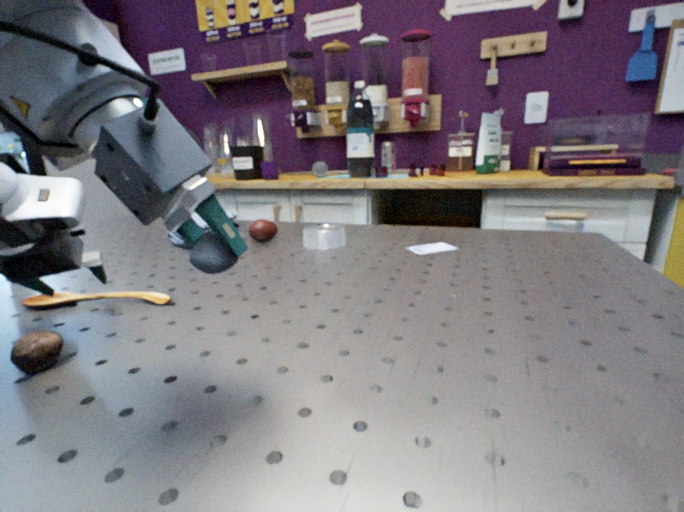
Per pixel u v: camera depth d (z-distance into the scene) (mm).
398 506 221
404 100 1489
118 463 260
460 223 1455
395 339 430
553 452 256
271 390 336
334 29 1677
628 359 363
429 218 1531
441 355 383
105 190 2053
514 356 376
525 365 360
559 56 1402
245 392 334
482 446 264
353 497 228
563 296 522
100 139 242
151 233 1096
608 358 366
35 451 274
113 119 235
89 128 244
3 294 616
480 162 1299
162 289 612
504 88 1496
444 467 247
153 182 241
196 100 2052
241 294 576
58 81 222
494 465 261
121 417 307
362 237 949
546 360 371
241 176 1470
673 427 275
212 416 305
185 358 396
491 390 324
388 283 601
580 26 1355
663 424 278
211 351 408
